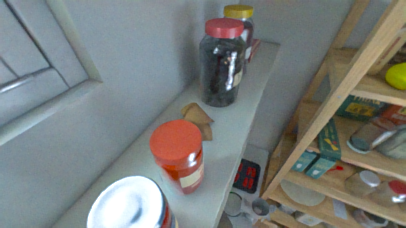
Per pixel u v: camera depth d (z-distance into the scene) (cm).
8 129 21.5
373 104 76.8
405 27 47.1
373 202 86.2
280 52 89.3
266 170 158.4
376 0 63.0
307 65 87.8
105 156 34.8
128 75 33.8
